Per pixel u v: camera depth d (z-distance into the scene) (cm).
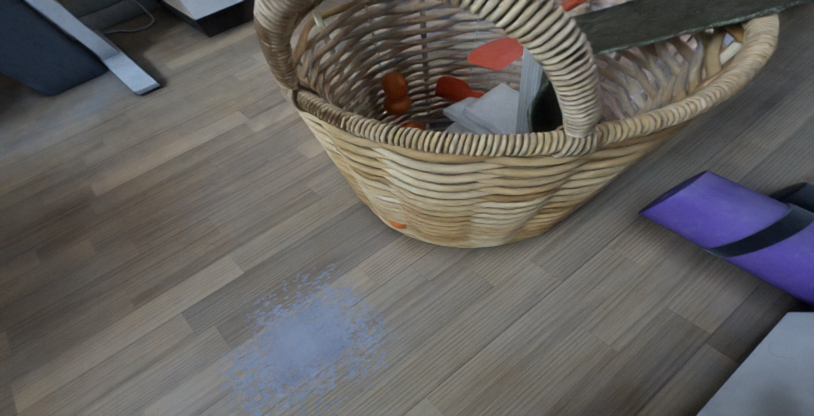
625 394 36.0
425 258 47.5
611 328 39.7
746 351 36.9
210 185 60.2
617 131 17.5
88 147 70.4
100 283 51.4
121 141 70.3
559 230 47.5
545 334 40.2
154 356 44.1
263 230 53.4
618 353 38.2
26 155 71.3
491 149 18.8
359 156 26.5
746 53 19.7
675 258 43.4
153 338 45.5
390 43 42.7
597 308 41.1
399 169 24.4
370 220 52.1
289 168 60.3
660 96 31.1
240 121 69.4
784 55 61.9
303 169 59.8
